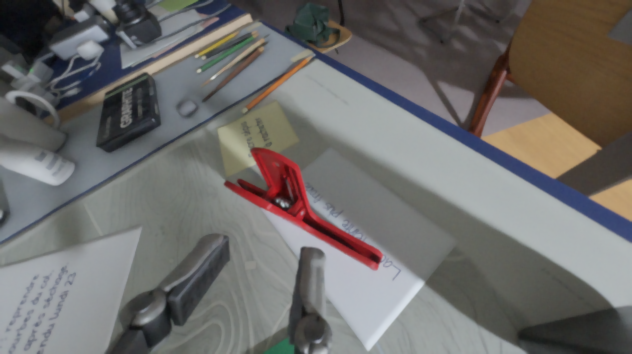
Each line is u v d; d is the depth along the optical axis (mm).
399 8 1937
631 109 168
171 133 312
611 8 164
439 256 150
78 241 237
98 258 217
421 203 174
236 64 388
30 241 255
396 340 131
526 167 171
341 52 1745
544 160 404
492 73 1157
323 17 1081
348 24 1990
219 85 348
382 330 135
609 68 174
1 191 332
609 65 173
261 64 366
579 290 125
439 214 166
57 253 234
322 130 246
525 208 155
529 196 159
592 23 177
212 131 293
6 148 255
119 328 174
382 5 2048
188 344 156
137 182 270
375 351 131
